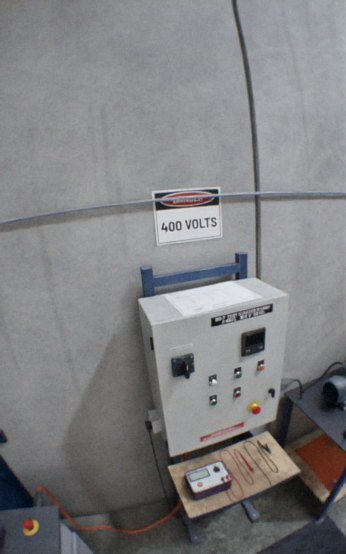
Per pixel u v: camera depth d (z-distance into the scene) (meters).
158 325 0.828
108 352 1.134
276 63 0.997
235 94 0.994
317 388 1.524
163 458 1.421
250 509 1.400
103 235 1.000
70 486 1.286
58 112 0.819
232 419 1.055
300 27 0.960
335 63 1.081
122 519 1.408
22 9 0.626
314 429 1.864
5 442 1.061
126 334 1.137
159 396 0.949
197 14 0.821
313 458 1.549
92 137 0.887
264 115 1.059
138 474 1.404
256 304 0.924
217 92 0.971
